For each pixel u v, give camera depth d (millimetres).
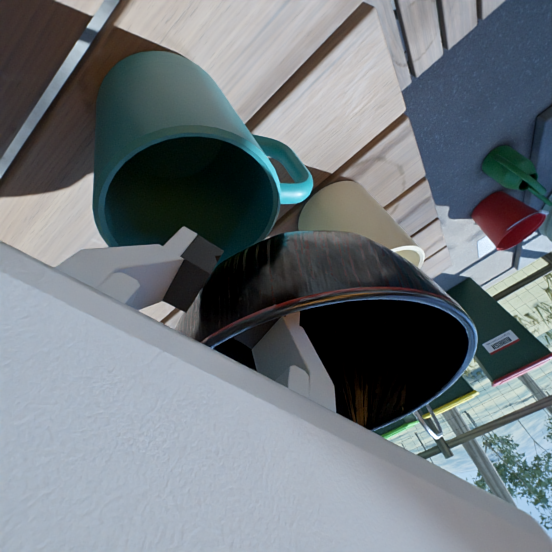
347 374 170
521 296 4160
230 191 188
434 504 56
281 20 168
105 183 109
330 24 178
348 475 50
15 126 163
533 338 2338
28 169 181
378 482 53
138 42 154
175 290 86
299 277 79
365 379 165
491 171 1486
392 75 217
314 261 85
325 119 225
